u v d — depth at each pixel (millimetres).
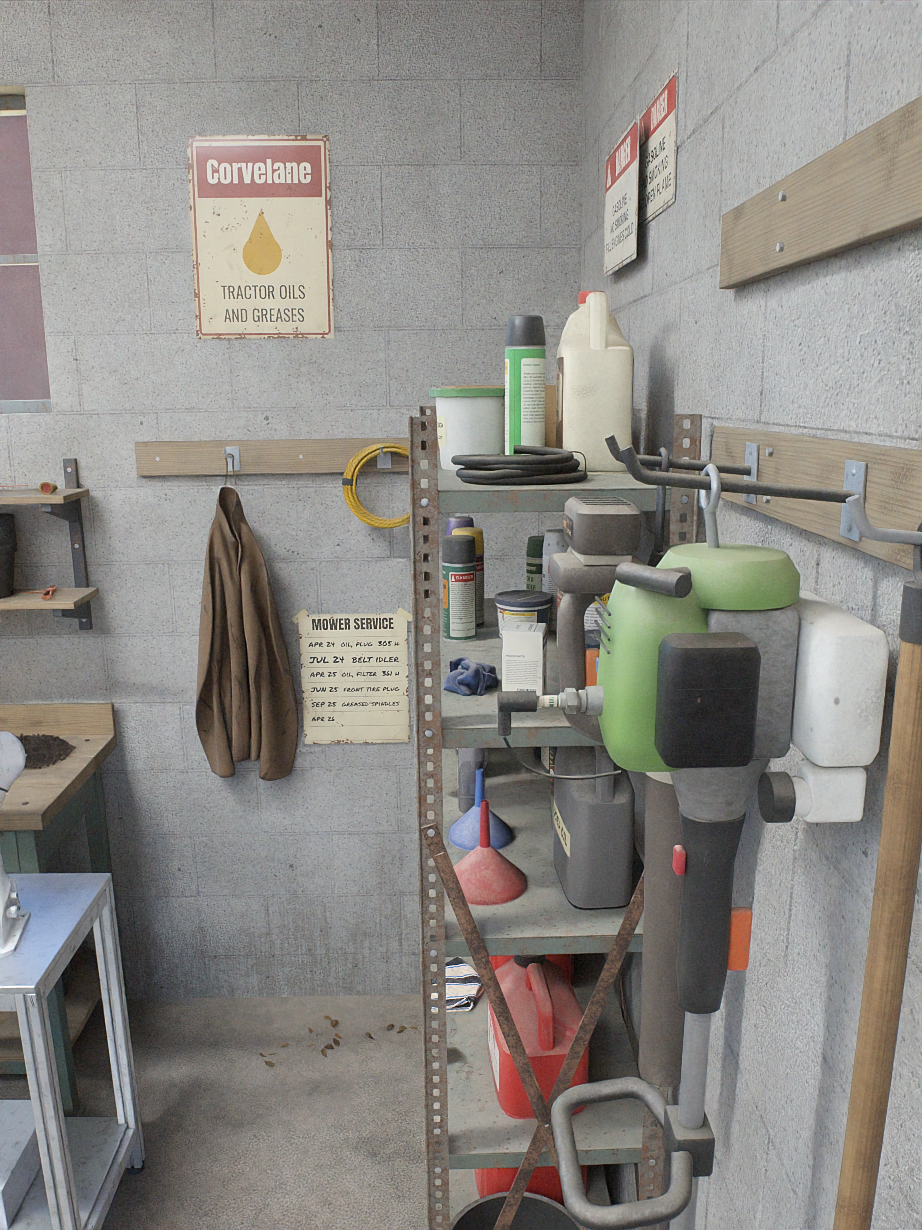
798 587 809
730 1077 1279
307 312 2499
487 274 2493
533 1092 1523
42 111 2369
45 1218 1957
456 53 2369
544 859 1715
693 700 746
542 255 2486
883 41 790
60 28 2326
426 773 1401
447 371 2547
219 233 2448
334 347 2524
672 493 1318
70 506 2531
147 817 2812
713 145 1290
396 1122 2438
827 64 905
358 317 2509
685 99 1424
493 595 2689
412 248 2474
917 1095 764
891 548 762
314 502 2616
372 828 2839
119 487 2592
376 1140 2377
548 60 2378
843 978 911
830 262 916
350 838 2845
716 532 826
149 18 2328
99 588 2653
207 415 2555
